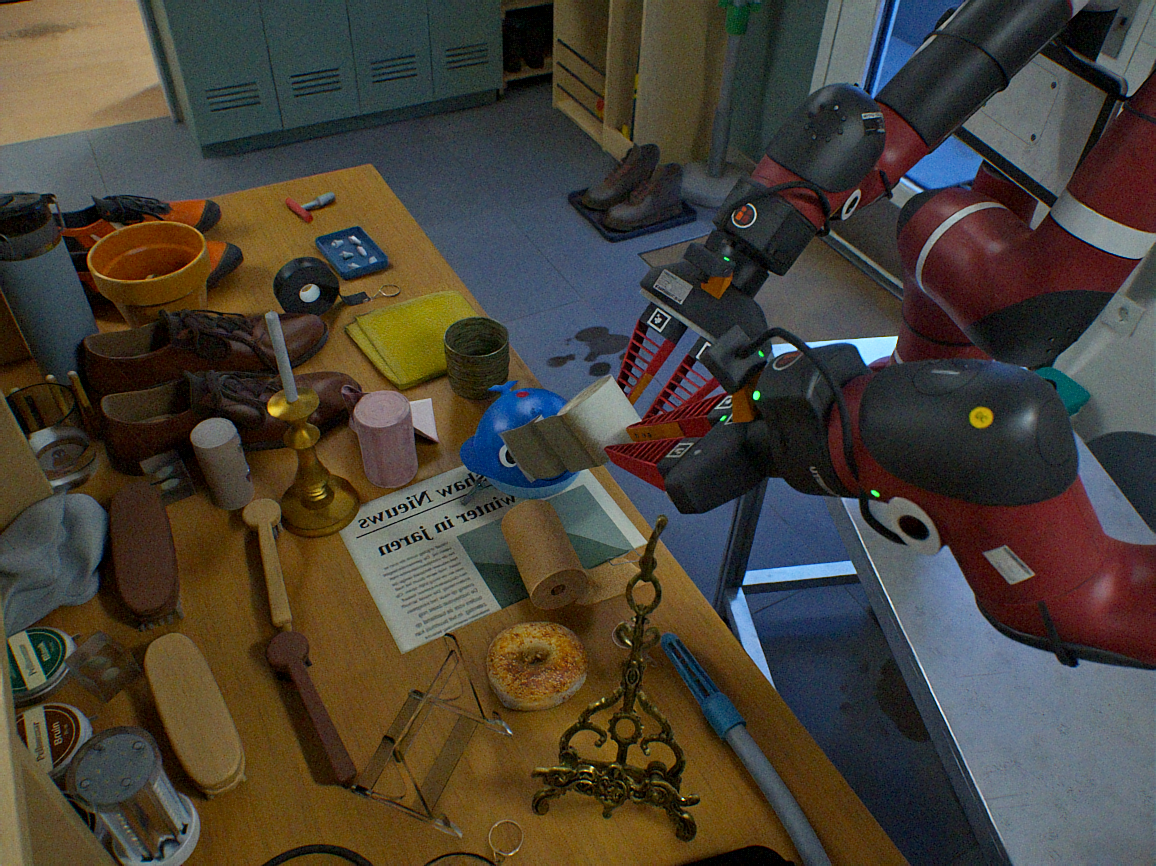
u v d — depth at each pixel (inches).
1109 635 21.19
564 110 148.75
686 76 129.11
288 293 49.26
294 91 133.41
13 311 42.64
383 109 141.60
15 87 150.89
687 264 35.76
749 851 29.47
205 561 38.76
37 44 163.61
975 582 22.50
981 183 46.28
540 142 142.89
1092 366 91.11
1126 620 21.00
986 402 19.98
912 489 21.57
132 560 36.43
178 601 36.99
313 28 129.25
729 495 26.64
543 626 35.44
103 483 41.73
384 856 30.32
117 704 33.93
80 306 43.63
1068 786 39.08
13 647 34.54
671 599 38.12
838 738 72.33
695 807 31.84
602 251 121.32
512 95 154.75
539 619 37.20
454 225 124.76
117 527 37.61
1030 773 39.45
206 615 36.83
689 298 35.53
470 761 32.78
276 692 34.48
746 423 27.19
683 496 26.81
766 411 24.49
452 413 45.82
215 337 45.61
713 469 26.35
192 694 32.50
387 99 140.91
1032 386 20.06
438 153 139.27
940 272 44.05
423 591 37.98
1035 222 96.32
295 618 36.86
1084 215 37.92
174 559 36.74
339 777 30.91
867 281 118.32
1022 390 19.96
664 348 36.17
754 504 69.01
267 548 37.77
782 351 59.82
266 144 138.72
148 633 36.15
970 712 41.45
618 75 133.80
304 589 37.89
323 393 44.29
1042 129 42.52
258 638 36.14
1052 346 41.03
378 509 41.11
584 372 103.41
